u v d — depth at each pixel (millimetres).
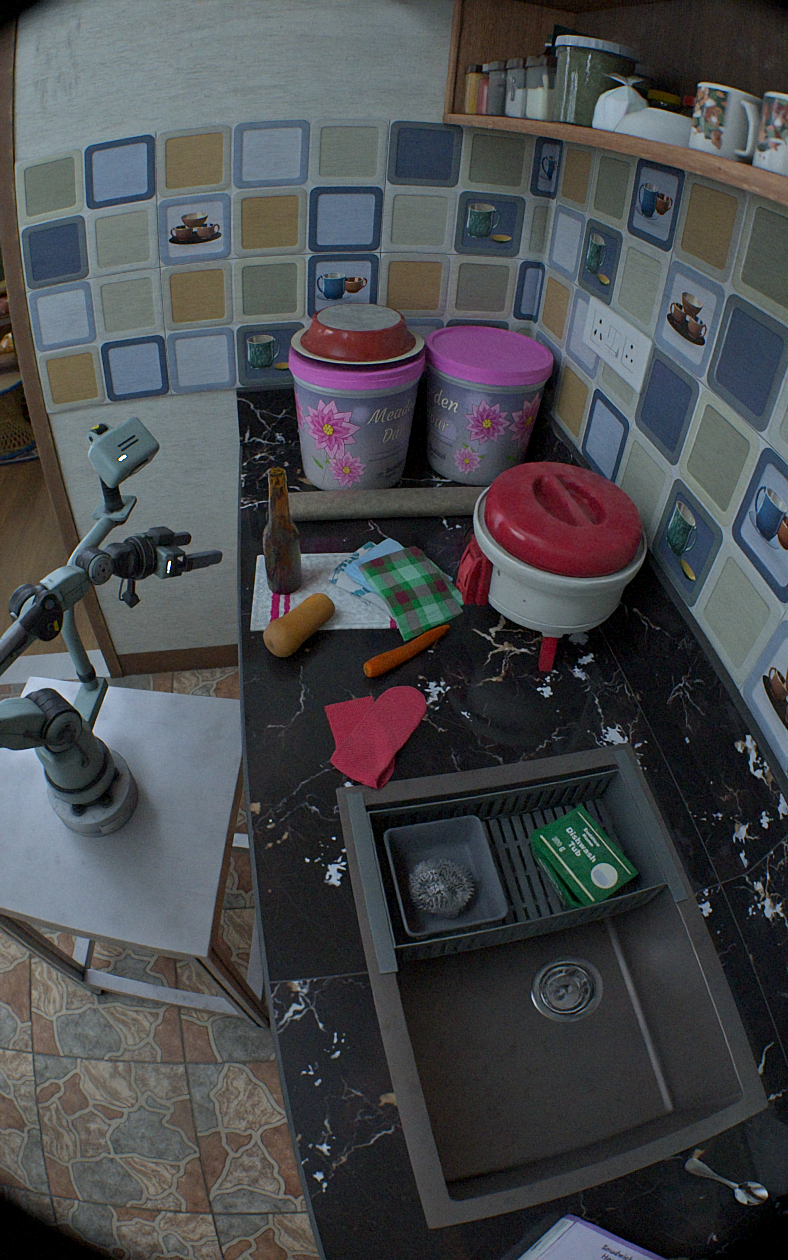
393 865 836
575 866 796
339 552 1185
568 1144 641
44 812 866
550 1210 439
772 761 729
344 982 648
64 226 980
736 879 754
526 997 823
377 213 1131
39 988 1163
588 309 1084
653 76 630
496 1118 678
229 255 1131
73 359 1194
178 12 715
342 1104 537
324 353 1140
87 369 1221
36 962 1211
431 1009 803
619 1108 679
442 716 938
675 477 923
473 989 830
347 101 946
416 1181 470
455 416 1263
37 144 832
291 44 829
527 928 776
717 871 765
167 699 1054
